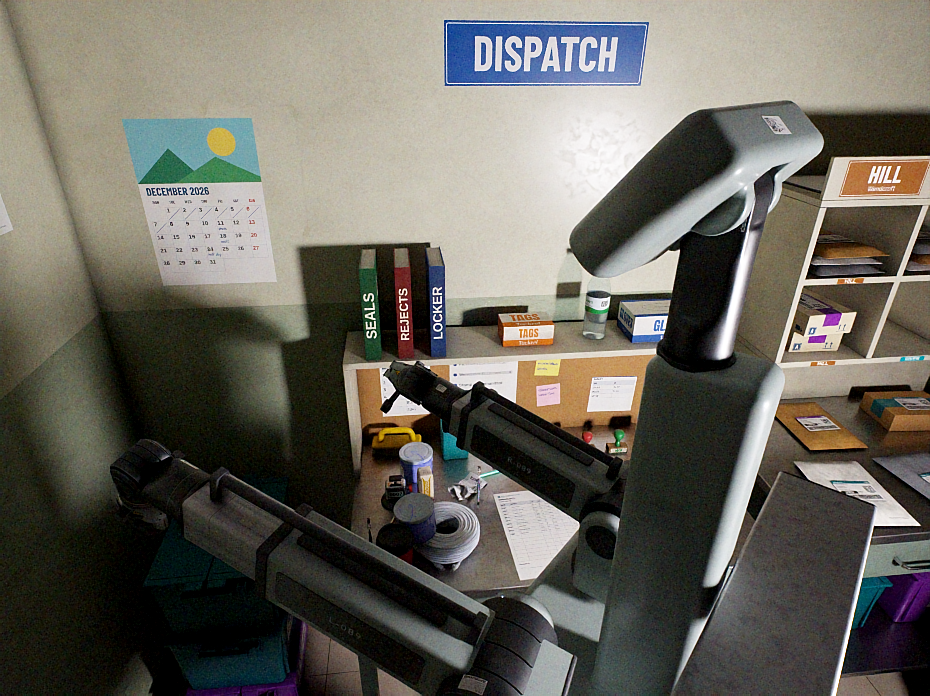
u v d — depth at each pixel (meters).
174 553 1.495
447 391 1.010
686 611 0.596
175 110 1.356
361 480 1.637
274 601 0.680
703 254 0.476
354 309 1.637
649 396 0.534
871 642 1.813
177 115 1.361
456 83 1.396
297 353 1.680
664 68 1.434
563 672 0.605
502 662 0.591
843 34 1.445
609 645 0.691
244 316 1.610
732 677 0.489
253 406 1.744
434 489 1.603
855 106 1.531
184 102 1.350
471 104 1.422
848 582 0.578
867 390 1.944
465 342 1.582
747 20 1.405
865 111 1.540
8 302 1.193
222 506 0.695
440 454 1.746
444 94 1.405
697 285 0.489
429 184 1.500
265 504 0.669
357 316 1.648
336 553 0.663
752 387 0.478
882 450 1.672
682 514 0.556
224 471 0.692
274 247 1.530
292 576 0.640
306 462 1.861
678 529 0.566
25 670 1.191
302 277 1.577
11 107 1.232
